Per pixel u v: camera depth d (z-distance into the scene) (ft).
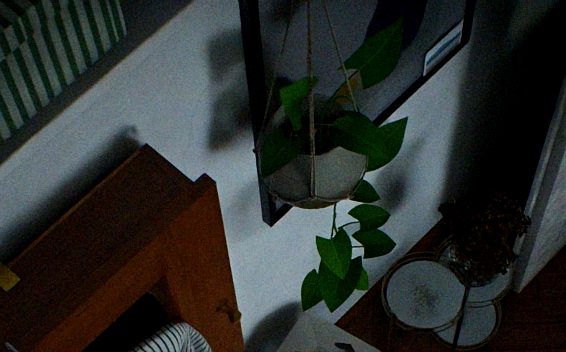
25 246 5.469
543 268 10.160
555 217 9.175
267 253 7.759
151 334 5.666
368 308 10.080
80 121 5.135
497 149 10.132
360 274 6.729
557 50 9.566
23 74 3.584
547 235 9.391
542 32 8.990
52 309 5.234
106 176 5.599
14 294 5.267
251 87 6.033
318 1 5.933
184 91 5.623
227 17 5.476
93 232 5.366
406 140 8.319
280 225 7.610
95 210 5.406
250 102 6.177
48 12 3.463
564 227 9.705
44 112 3.764
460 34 7.596
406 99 7.599
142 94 5.365
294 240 7.969
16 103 3.650
